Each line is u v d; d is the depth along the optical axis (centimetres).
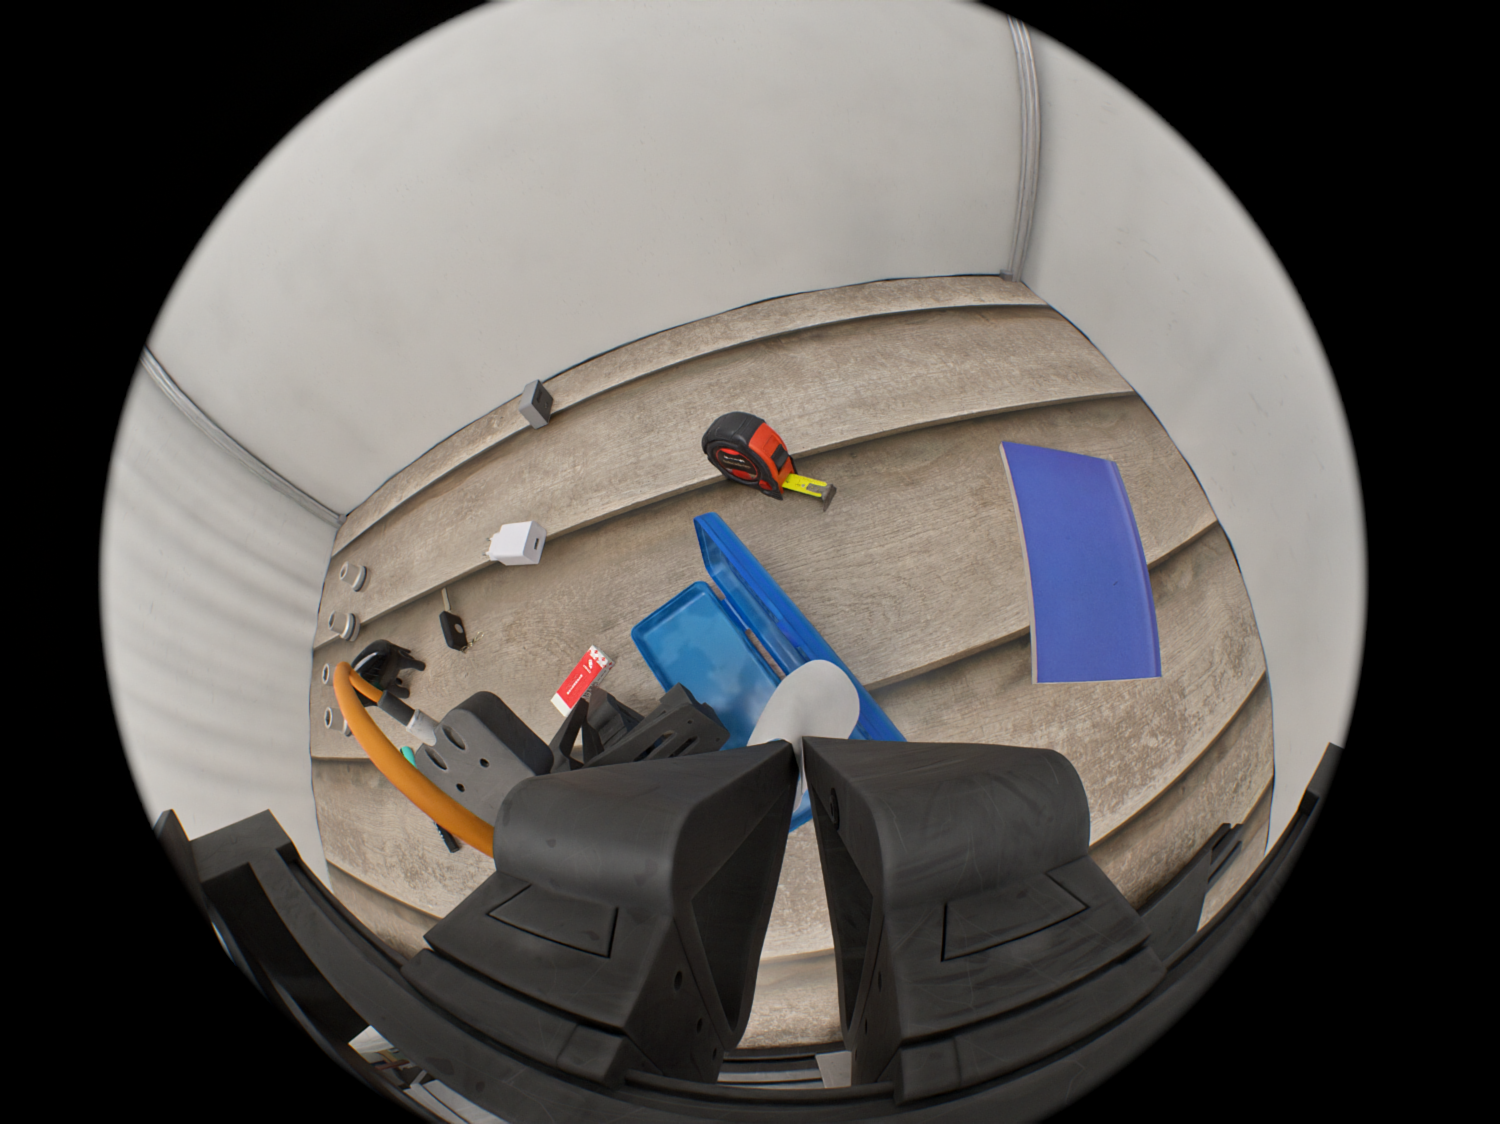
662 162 26.0
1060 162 15.5
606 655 32.0
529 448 45.5
